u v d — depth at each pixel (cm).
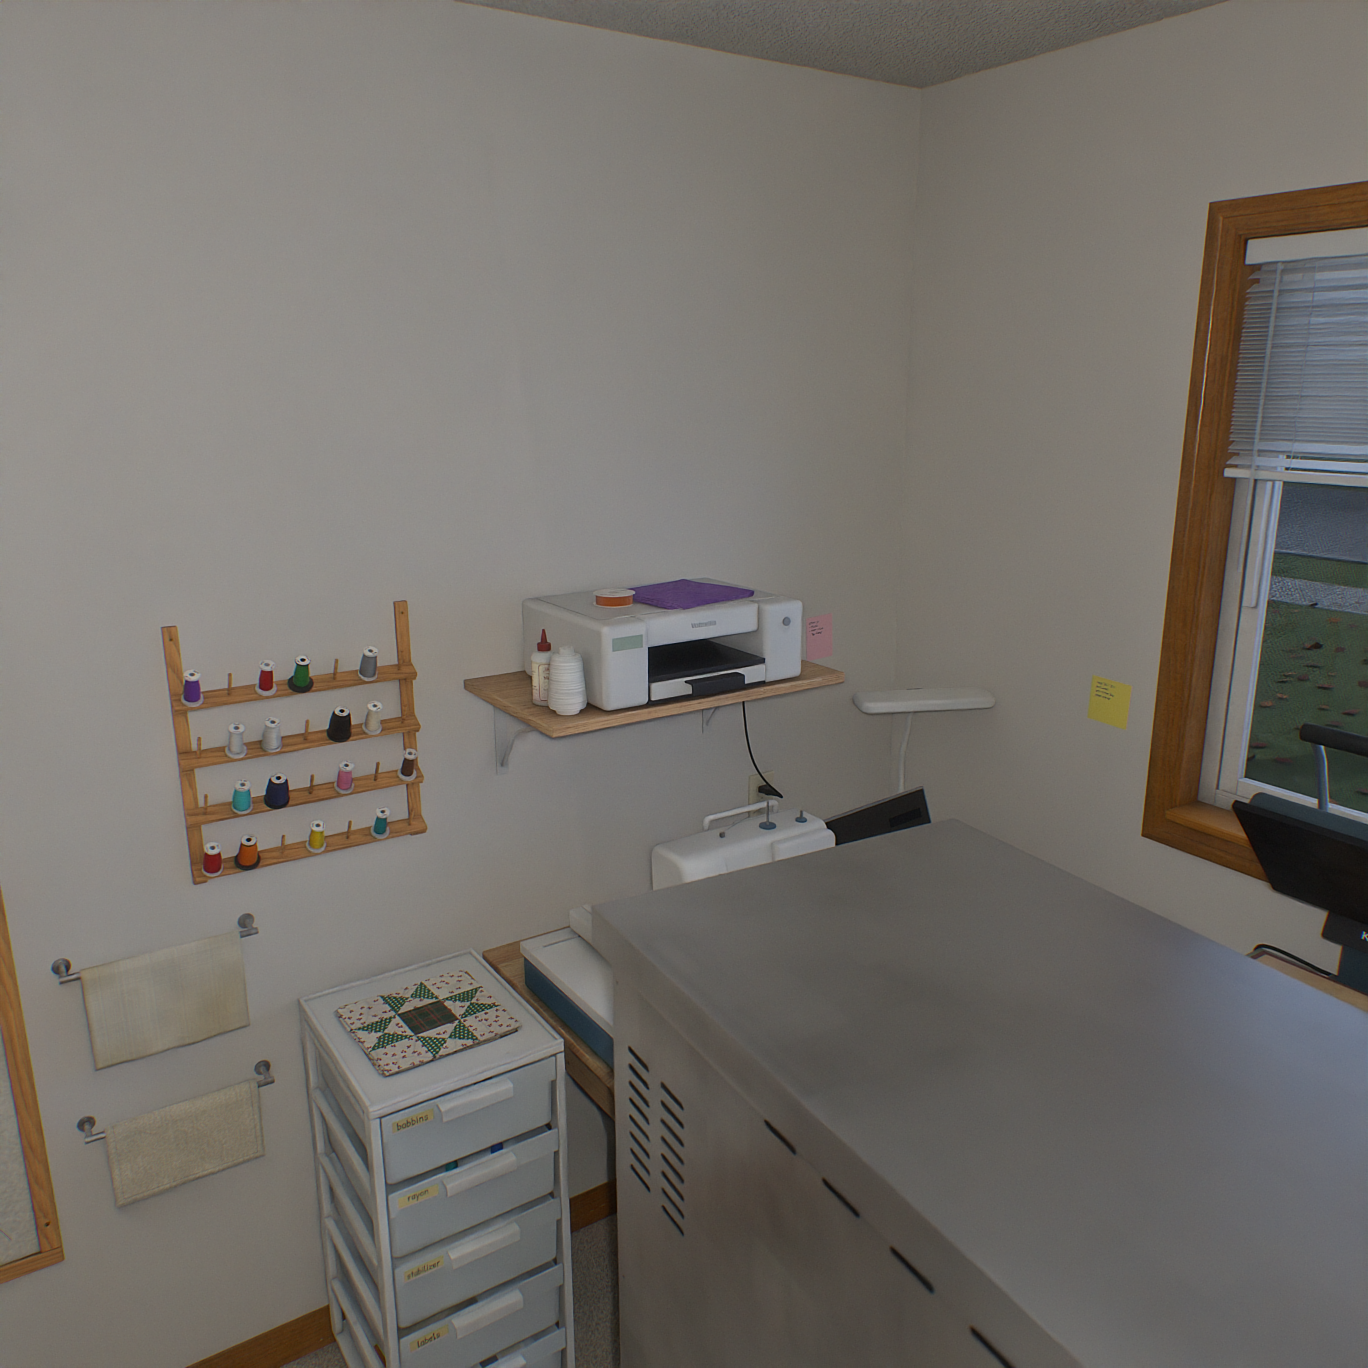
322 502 189.1
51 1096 185.1
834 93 228.5
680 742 241.6
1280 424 188.5
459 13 184.7
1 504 163.8
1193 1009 95.6
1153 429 207.0
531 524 211.3
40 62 155.4
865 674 268.0
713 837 204.5
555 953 204.3
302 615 191.3
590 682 189.7
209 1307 208.6
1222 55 186.8
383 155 182.9
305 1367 218.3
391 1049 185.1
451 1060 183.2
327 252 181.2
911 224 246.8
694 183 215.2
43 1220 185.5
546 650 191.3
